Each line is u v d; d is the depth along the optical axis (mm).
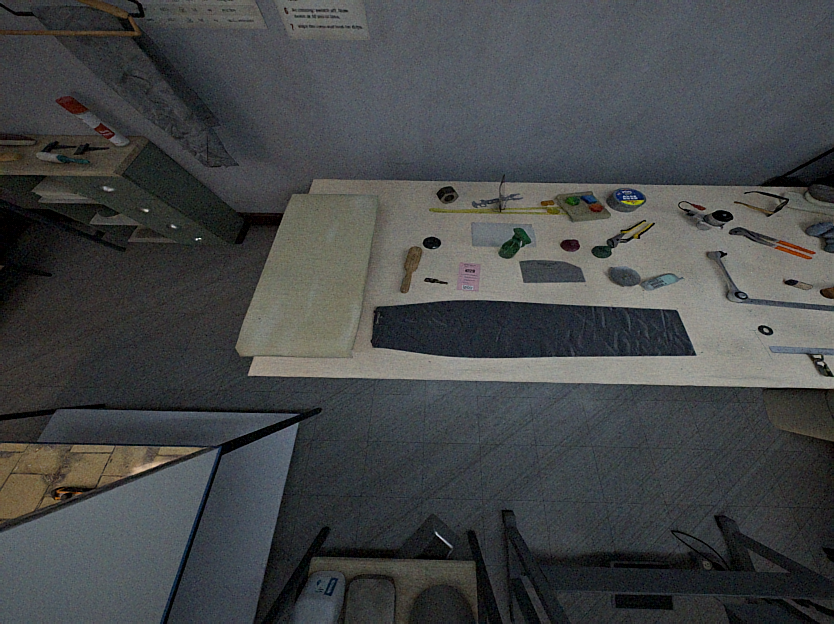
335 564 1072
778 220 1128
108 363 1663
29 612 395
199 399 1568
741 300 922
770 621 795
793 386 821
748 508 1338
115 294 1887
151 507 568
